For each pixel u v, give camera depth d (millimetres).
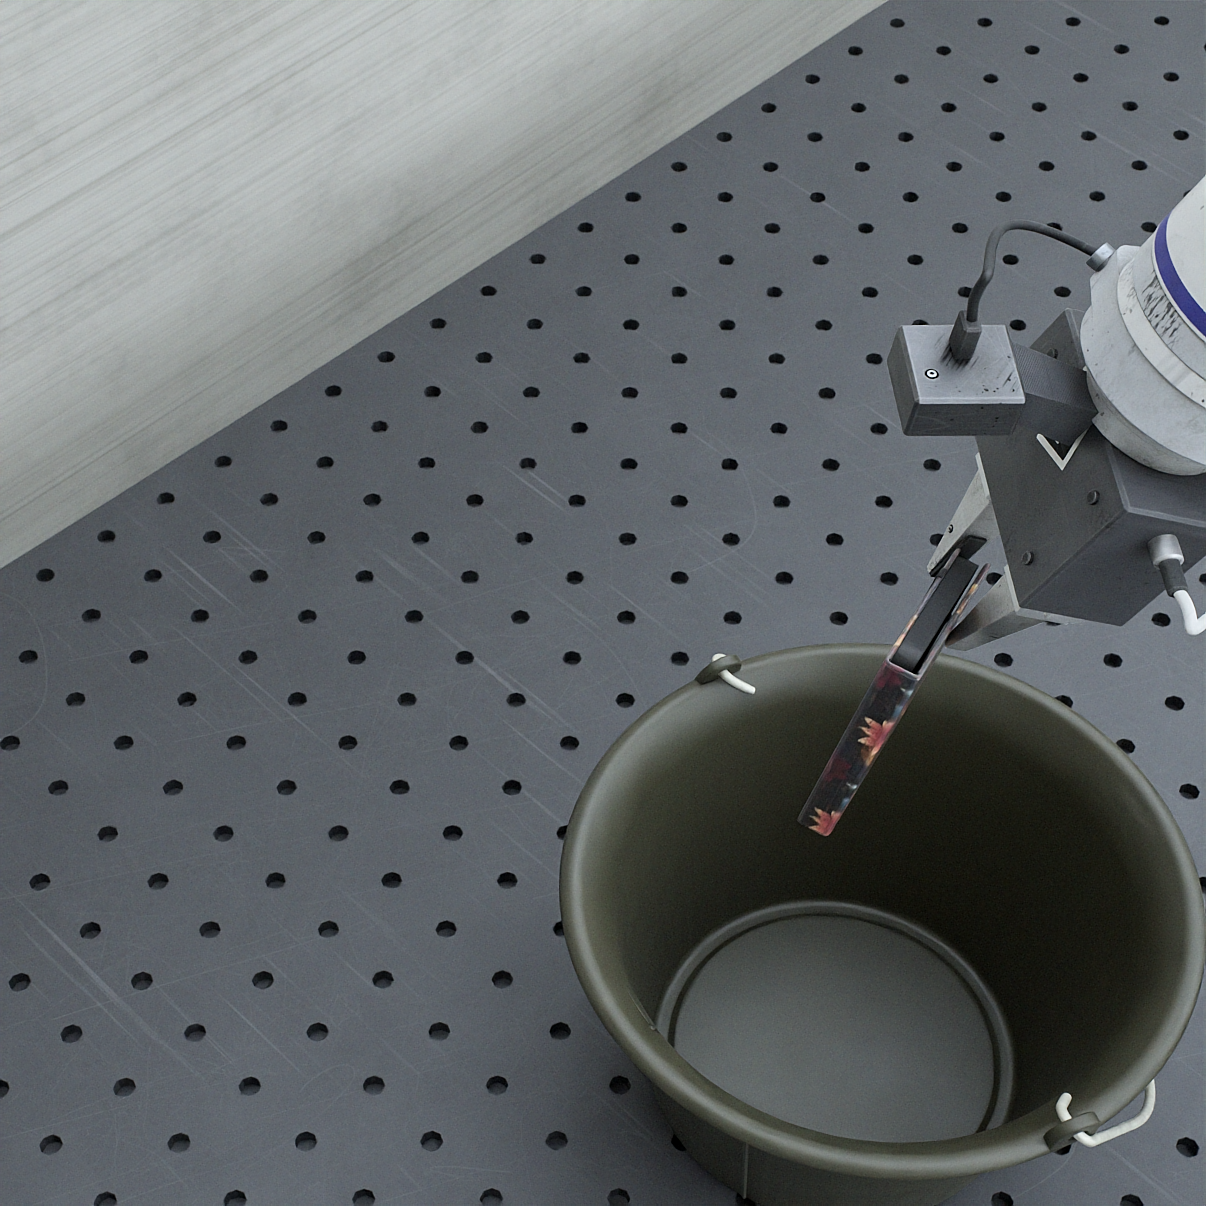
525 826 1459
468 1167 1325
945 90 1879
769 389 1684
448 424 1660
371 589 1570
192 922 1416
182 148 1728
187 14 1641
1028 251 1771
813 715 1279
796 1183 1229
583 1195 1316
